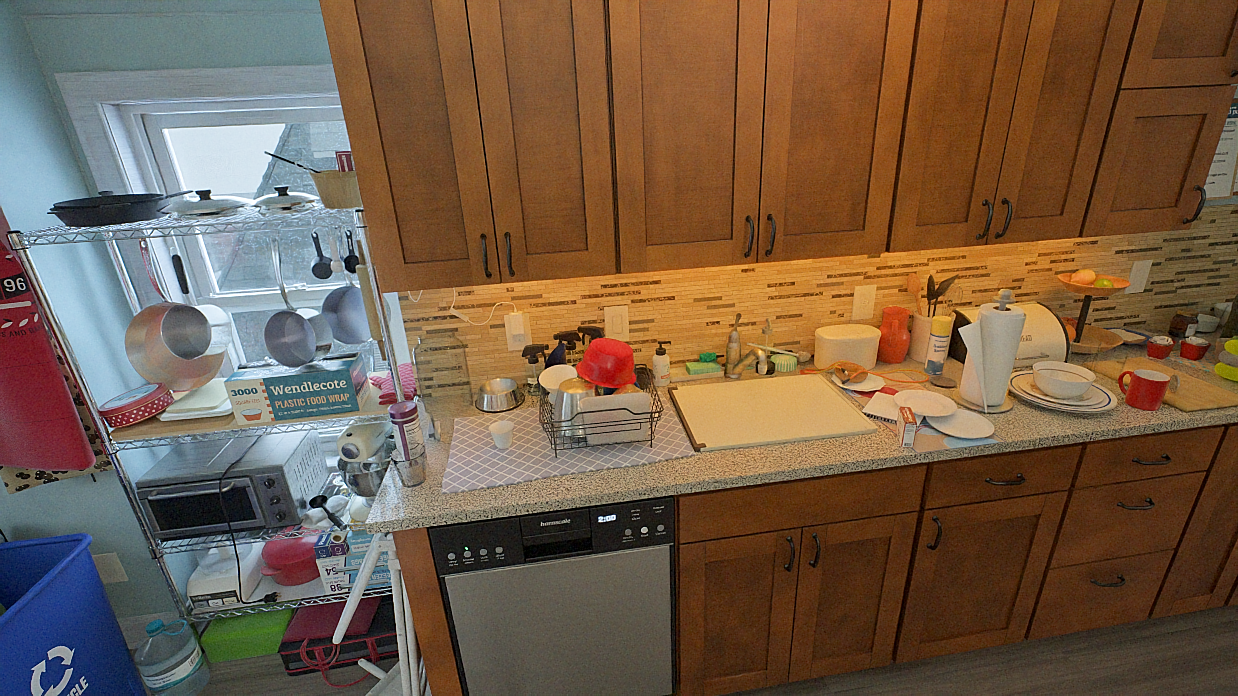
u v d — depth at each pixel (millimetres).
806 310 1959
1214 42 1502
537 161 1358
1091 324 2164
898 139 1462
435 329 1789
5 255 1481
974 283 2020
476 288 1760
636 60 1302
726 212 1473
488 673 1531
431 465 1490
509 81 1286
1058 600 1779
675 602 1573
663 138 1381
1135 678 1813
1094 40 1452
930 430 1545
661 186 1423
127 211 1566
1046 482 1582
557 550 1430
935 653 1784
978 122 1485
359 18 1200
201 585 1977
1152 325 2189
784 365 1919
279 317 1747
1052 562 1709
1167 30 1471
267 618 2046
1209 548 1809
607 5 1271
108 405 1738
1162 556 1776
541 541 1392
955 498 1553
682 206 1450
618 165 1381
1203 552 1812
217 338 1682
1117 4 1419
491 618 1462
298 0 1719
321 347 1738
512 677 1550
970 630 1781
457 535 1349
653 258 1480
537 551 1430
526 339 1839
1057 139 1536
